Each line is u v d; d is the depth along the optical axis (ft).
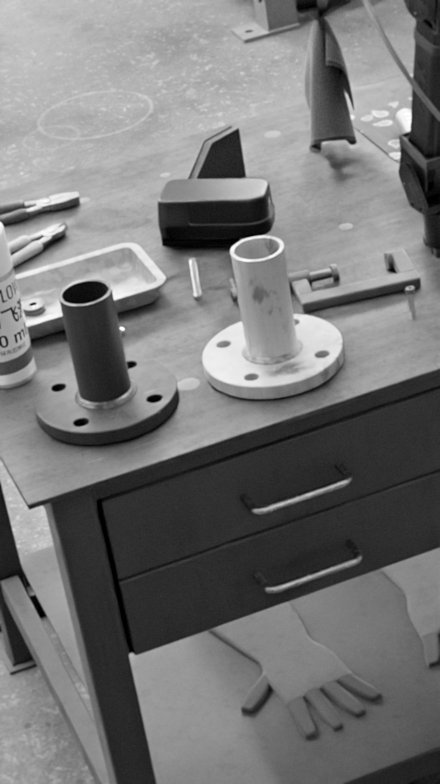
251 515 7.353
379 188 8.569
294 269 8.038
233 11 17.890
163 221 8.239
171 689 8.895
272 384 7.160
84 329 7.022
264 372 7.241
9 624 9.979
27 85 17.058
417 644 8.918
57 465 7.020
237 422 7.094
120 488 7.082
